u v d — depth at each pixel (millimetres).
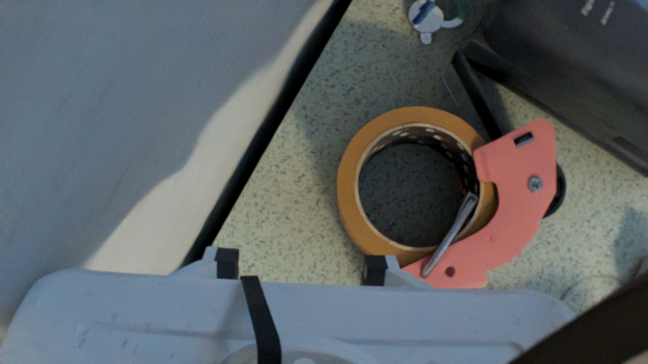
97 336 183
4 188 166
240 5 275
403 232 414
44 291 200
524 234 350
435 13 429
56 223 211
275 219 418
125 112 221
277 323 195
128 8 183
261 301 194
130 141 239
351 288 221
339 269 412
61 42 158
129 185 261
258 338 161
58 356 166
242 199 420
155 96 239
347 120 425
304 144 424
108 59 188
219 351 182
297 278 412
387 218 415
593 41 319
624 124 354
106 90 198
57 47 158
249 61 335
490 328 198
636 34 317
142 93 226
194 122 301
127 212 275
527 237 349
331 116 426
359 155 367
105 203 245
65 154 193
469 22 433
